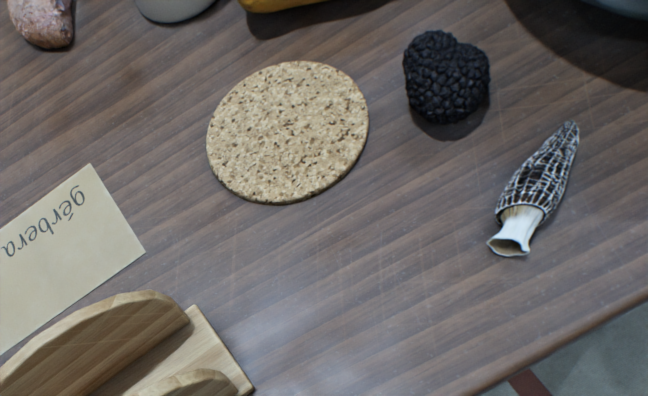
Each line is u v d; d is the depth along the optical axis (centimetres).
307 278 32.3
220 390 28.8
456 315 29.1
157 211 37.0
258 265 33.5
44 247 39.2
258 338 32.2
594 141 29.2
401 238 31.1
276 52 37.4
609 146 28.9
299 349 31.3
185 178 37.0
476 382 27.9
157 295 28.9
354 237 32.0
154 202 37.3
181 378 25.6
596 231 28.0
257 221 34.4
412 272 30.4
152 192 37.5
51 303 37.6
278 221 33.9
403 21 34.9
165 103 39.3
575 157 29.3
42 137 42.3
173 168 37.5
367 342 30.2
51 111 42.7
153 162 38.2
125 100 40.6
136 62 41.2
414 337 29.4
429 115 30.3
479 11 33.4
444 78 29.1
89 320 26.8
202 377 26.3
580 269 27.7
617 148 28.7
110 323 28.1
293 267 32.7
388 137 33.1
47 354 27.3
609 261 27.4
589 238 28.0
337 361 30.4
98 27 43.6
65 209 39.5
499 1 33.1
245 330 32.6
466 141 31.4
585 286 27.5
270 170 34.4
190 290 34.5
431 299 29.7
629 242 27.4
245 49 38.3
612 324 90.6
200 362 32.1
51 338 26.5
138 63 41.2
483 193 30.3
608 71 29.9
